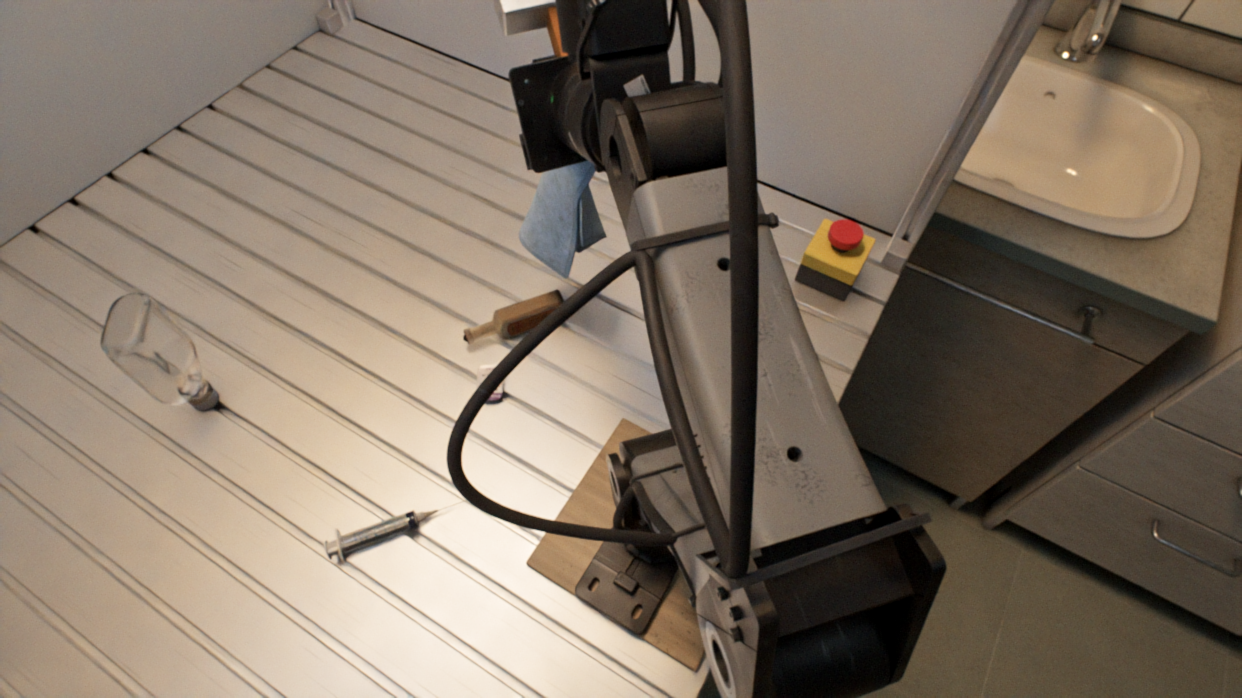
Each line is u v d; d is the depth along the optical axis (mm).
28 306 819
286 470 710
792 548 274
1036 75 1098
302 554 663
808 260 820
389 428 738
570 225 660
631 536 382
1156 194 973
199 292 835
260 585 658
